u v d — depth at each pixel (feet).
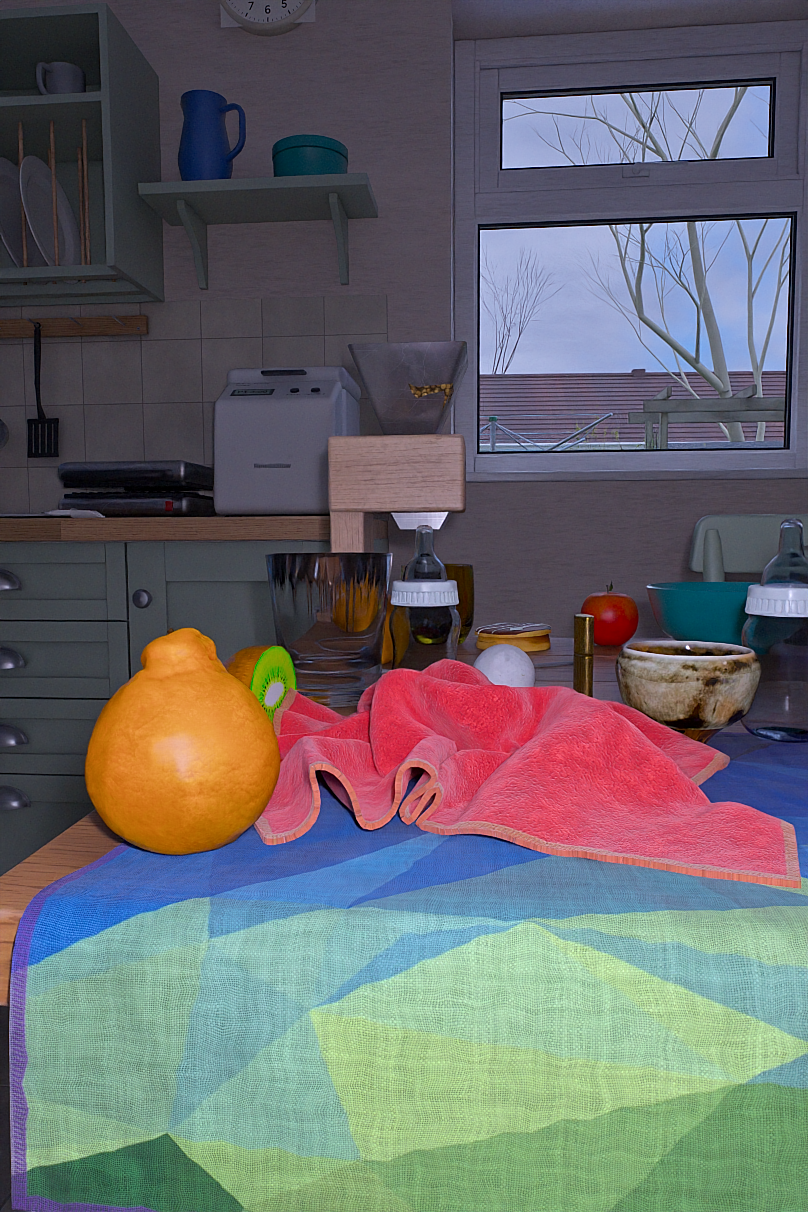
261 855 1.043
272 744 1.064
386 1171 0.835
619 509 6.717
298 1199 0.847
